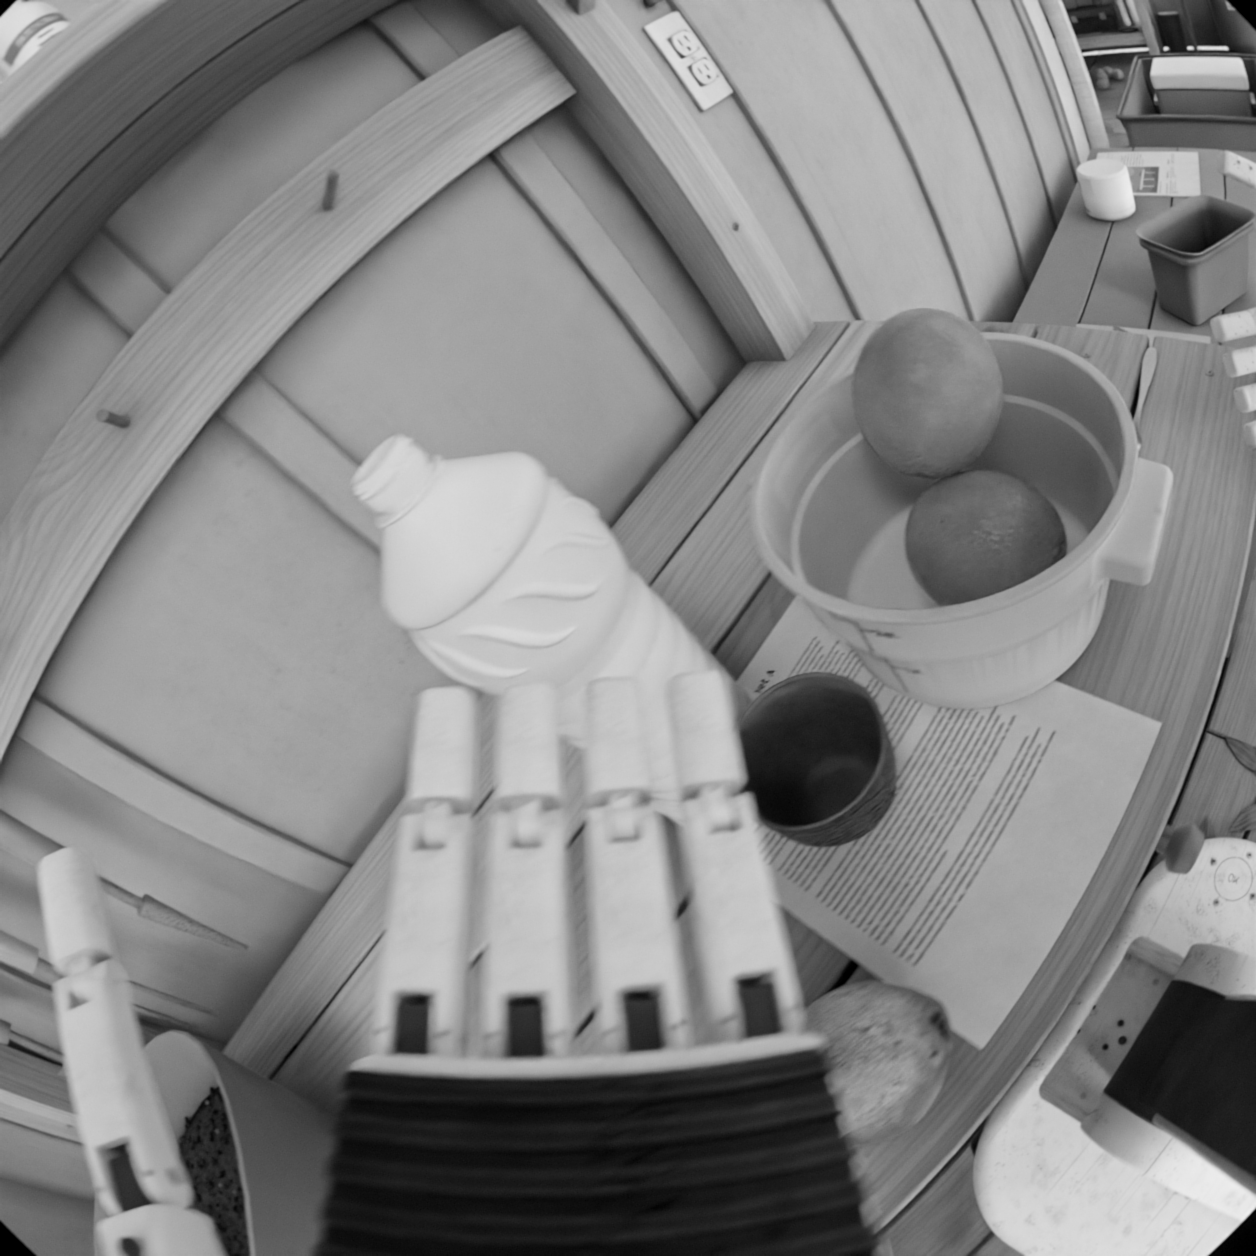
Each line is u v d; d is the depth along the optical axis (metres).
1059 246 0.869
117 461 0.310
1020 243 0.945
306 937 0.496
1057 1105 0.424
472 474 0.206
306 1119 0.292
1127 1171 0.311
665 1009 0.092
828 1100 0.067
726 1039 0.089
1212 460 0.253
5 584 0.279
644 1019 0.092
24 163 0.138
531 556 0.204
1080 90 0.988
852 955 0.252
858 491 0.358
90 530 0.310
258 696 0.456
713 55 0.485
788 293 0.543
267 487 0.418
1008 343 0.262
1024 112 0.868
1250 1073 0.161
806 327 0.570
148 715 0.402
